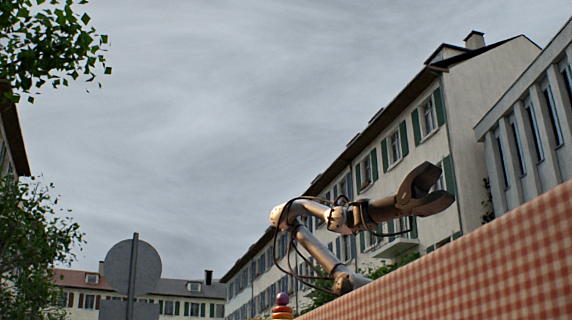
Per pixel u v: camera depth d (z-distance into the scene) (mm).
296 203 1620
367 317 813
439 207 1319
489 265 564
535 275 494
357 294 856
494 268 555
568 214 468
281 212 1622
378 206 1399
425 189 1379
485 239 577
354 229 1465
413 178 1338
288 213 1623
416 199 1328
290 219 1630
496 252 556
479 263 581
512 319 513
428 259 679
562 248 468
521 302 505
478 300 571
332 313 939
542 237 495
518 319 504
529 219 516
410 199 1328
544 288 479
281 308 1613
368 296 820
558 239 475
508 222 545
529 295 496
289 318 1605
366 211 1432
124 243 5692
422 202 1300
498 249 554
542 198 503
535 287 491
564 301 454
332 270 1454
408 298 710
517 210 535
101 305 5368
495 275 552
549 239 486
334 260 1472
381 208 1392
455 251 626
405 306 714
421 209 1325
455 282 617
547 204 495
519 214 531
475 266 586
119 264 5589
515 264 524
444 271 641
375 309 793
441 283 643
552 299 467
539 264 492
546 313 470
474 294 580
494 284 551
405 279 725
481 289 570
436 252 664
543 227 496
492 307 547
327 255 1490
